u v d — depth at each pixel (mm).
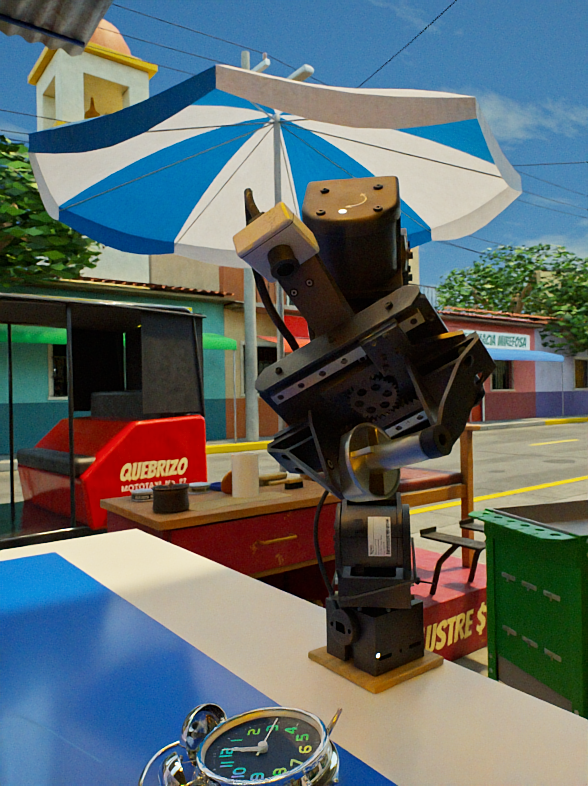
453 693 643
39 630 831
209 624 849
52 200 2731
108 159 2675
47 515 3919
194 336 4097
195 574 1088
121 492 3710
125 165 2884
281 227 321
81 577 1073
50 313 4316
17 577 1080
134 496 2156
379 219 349
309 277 353
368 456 316
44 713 611
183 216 3481
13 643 788
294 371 344
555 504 1720
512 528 1429
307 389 360
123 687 663
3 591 1003
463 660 2450
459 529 4775
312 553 2172
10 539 3302
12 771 517
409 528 655
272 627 834
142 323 3847
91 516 3586
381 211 350
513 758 527
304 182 3338
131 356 4964
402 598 678
